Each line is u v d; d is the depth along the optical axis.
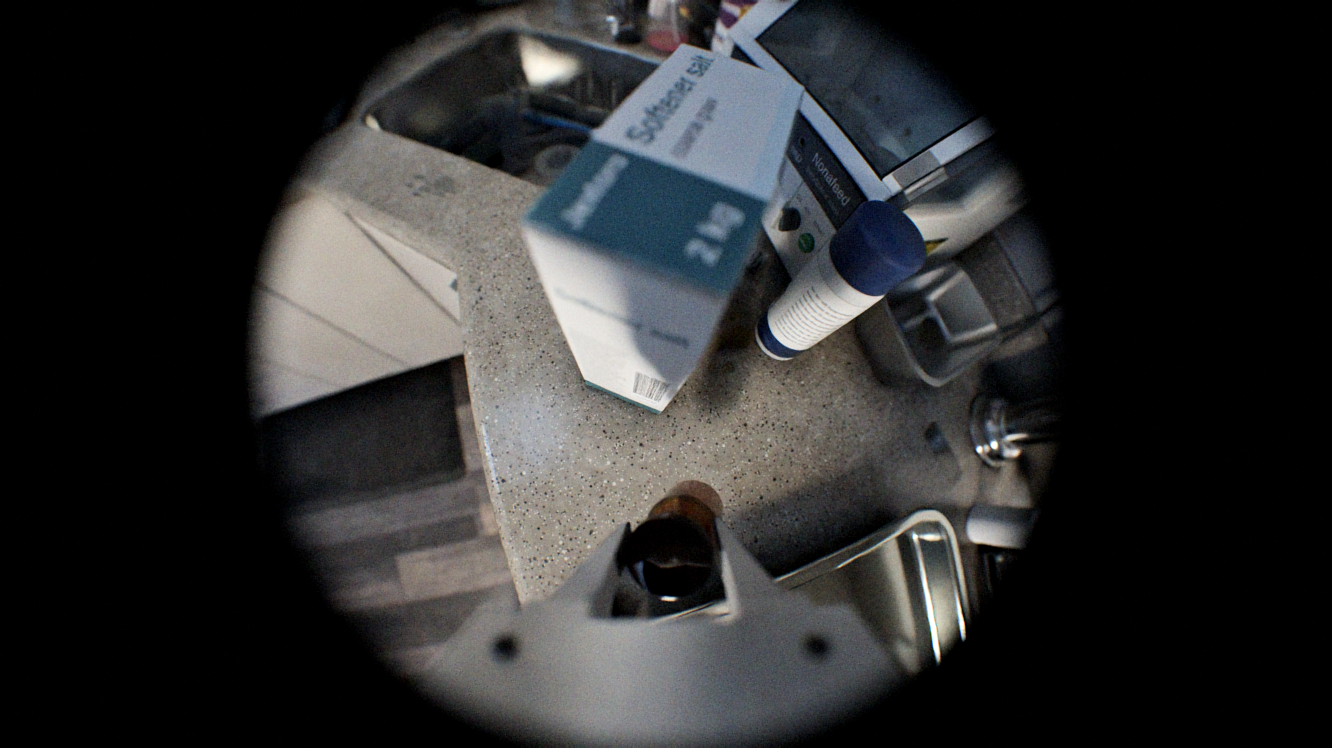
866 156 0.199
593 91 0.581
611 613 0.212
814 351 0.316
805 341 0.256
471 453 1.073
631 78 0.526
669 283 0.091
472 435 1.093
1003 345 0.316
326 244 0.459
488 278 0.302
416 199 0.325
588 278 0.104
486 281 0.301
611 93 0.571
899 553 0.259
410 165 0.341
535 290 0.303
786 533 0.259
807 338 0.250
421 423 1.067
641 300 0.104
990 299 0.320
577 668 0.052
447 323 0.873
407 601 0.875
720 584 0.241
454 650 0.053
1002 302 0.306
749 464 0.275
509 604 0.929
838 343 0.322
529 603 0.083
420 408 1.083
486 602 0.920
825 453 0.285
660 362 0.151
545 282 0.119
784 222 0.289
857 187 0.214
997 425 0.284
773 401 0.295
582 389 0.280
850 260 0.171
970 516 0.273
